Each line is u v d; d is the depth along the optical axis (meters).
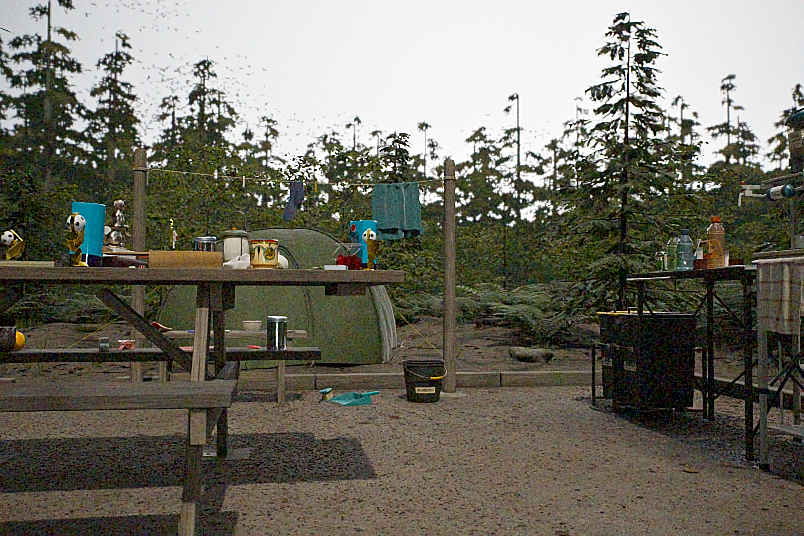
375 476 2.684
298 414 4.094
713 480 2.645
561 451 3.136
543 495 2.435
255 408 4.307
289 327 6.548
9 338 2.887
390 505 2.311
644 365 3.976
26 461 2.903
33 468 2.786
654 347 3.984
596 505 2.320
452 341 4.922
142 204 4.636
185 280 2.091
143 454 3.041
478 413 4.157
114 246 2.469
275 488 2.504
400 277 2.192
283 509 2.256
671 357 4.000
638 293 3.878
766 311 2.719
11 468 2.784
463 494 2.443
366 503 2.332
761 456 2.815
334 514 2.212
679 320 4.009
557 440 3.378
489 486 2.549
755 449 3.192
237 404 4.464
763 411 2.811
